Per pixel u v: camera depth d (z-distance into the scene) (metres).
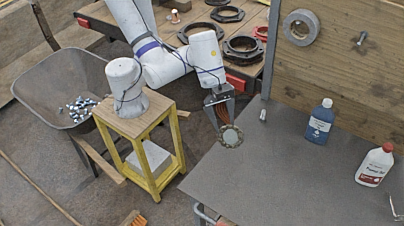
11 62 2.757
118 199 2.053
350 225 1.002
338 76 1.144
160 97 1.696
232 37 1.945
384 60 0.981
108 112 1.629
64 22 3.124
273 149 1.261
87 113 2.157
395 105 1.058
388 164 0.985
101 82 2.258
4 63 2.696
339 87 1.173
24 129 2.553
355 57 1.047
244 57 1.817
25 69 2.851
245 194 1.119
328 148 1.250
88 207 2.009
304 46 1.155
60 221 1.929
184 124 2.532
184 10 2.366
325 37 1.074
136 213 1.849
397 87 1.010
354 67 1.075
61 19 3.079
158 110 1.625
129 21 1.077
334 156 1.219
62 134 2.497
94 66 2.258
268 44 1.244
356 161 1.194
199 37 1.018
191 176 1.184
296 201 1.086
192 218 1.943
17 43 2.744
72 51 2.332
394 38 0.910
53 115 2.124
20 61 2.820
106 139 1.806
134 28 1.077
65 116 2.143
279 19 1.146
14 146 2.413
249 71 1.824
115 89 1.469
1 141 2.457
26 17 2.727
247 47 2.004
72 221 1.833
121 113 1.570
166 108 1.633
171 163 2.081
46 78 2.216
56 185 2.136
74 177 2.187
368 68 1.041
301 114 1.395
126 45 3.426
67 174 2.206
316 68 1.186
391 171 1.146
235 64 1.870
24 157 2.327
